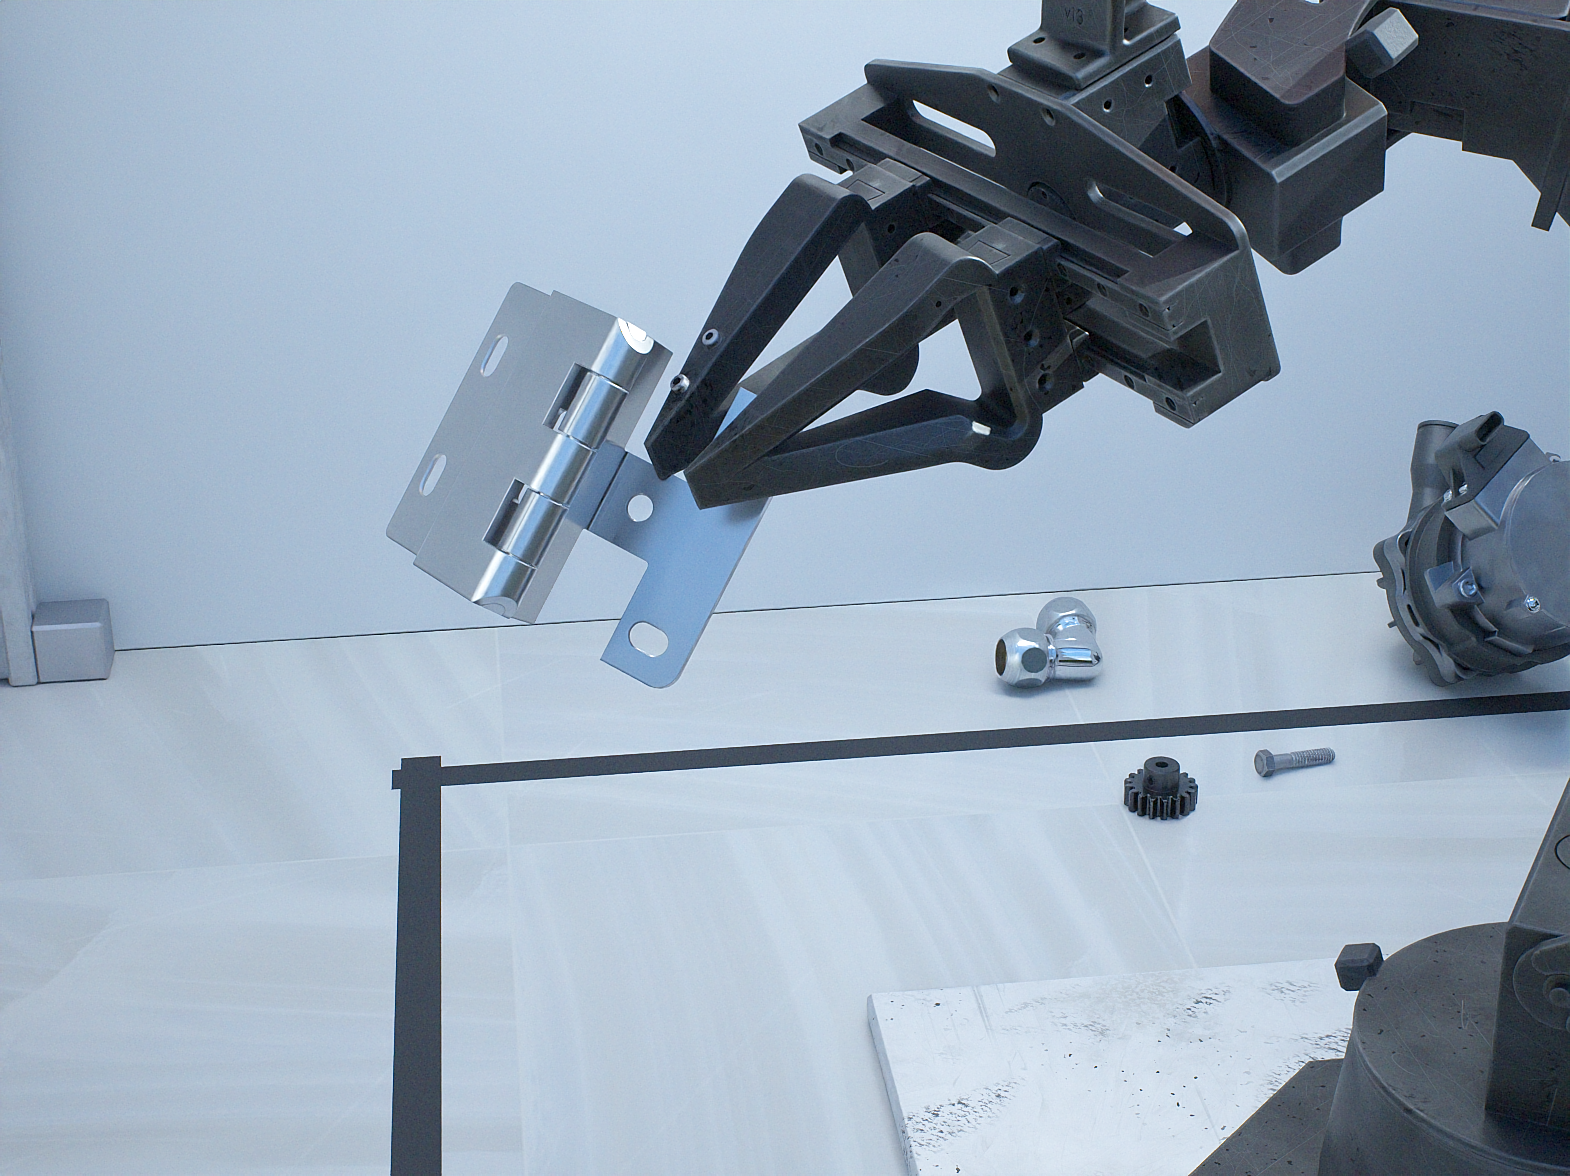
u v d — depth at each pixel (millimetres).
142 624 1203
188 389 1161
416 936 992
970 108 655
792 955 979
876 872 1030
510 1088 908
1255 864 1032
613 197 1148
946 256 599
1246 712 1142
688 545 629
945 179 645
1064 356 620
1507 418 1241
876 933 991
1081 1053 906
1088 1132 867
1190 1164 851
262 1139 884
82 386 1155
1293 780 1090
